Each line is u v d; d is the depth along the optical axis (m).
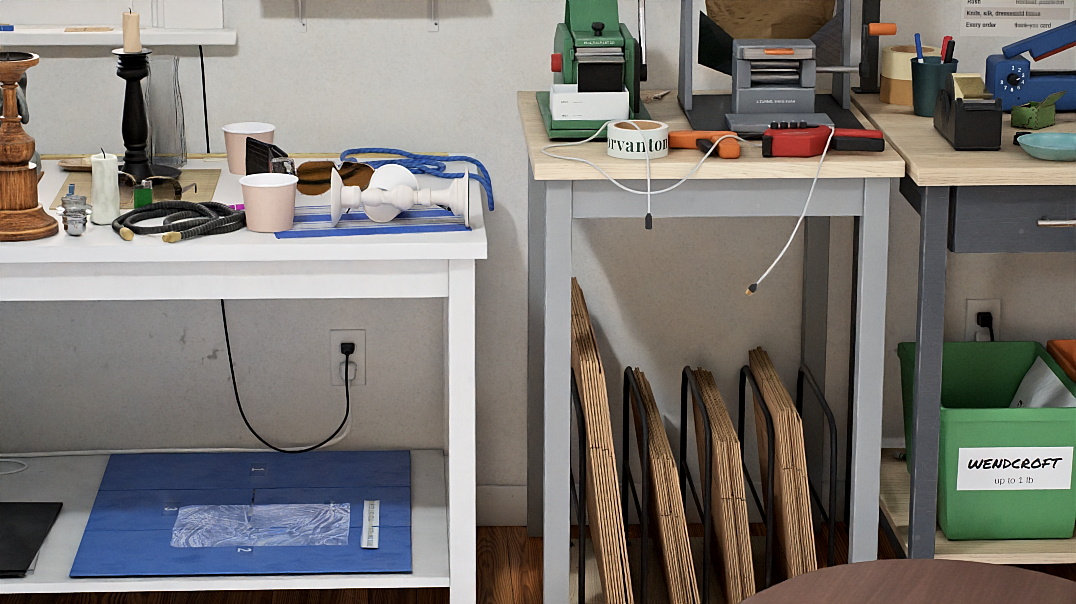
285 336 5.298
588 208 4.550
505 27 5.168
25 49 5.135
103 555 4.708
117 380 5.304
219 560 4.684
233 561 4.679
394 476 5.138
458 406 4.556
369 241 4.475
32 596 5.019
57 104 5.164
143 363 5.298
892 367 5.372
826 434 5.400
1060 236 4.548
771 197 4.560
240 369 5.310
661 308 5.320
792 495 4.708
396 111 5.198
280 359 5.309
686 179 4.545
